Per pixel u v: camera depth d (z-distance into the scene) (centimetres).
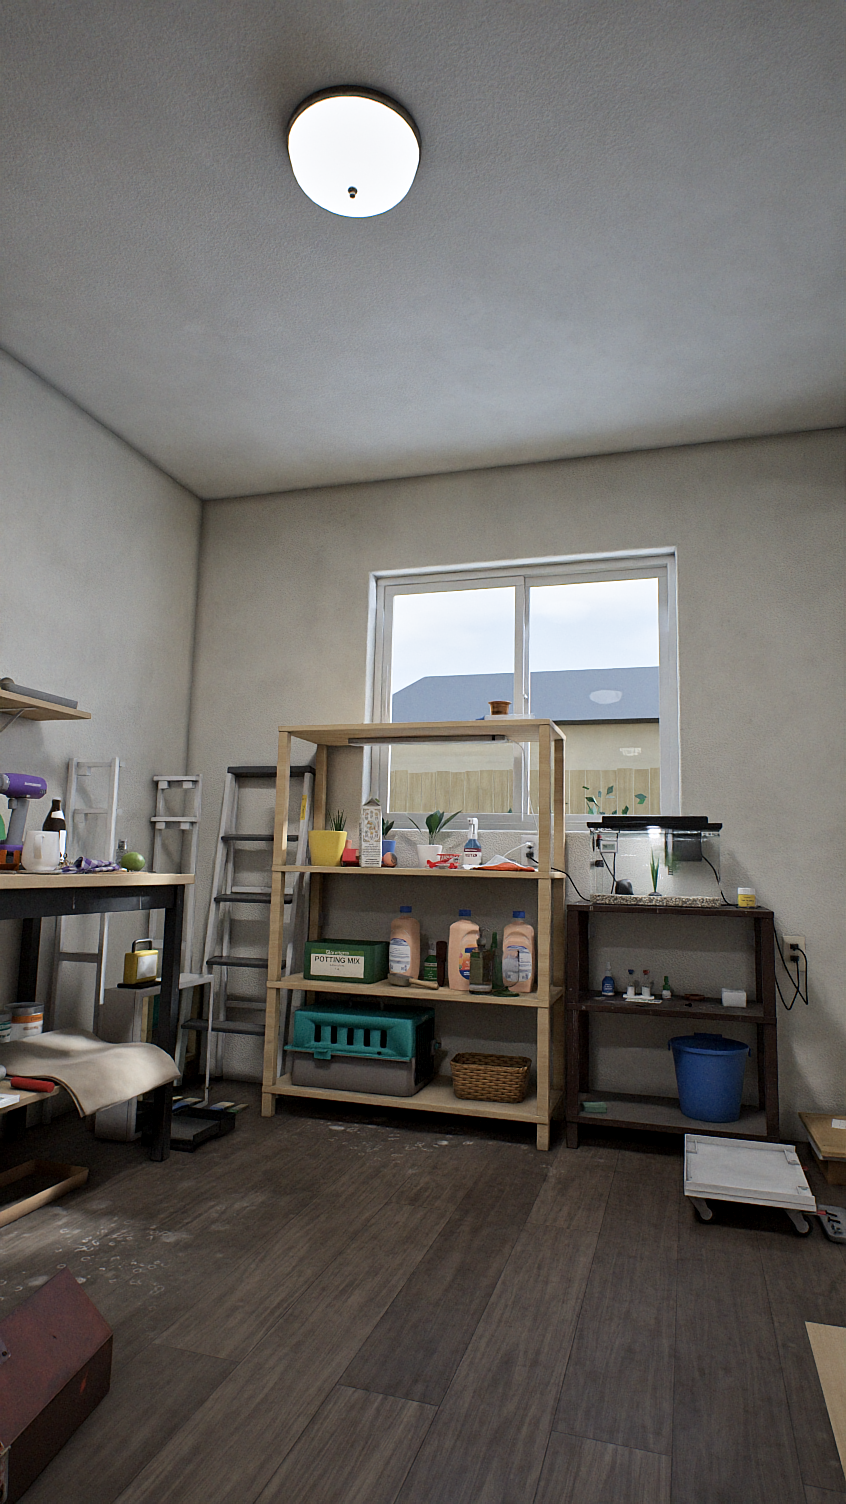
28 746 277.4
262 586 366.1
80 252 225.1
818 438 306.1
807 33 161.2
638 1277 183.1
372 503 355.7
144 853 335.9
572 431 312.1
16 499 274.0
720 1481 121.9
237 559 371.6
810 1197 203.5
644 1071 295.5
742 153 188.9
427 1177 239.1
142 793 335.3
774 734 297.5
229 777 348.9
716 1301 173.5
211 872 355.2
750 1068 285.9
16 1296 168.7
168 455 338.1
